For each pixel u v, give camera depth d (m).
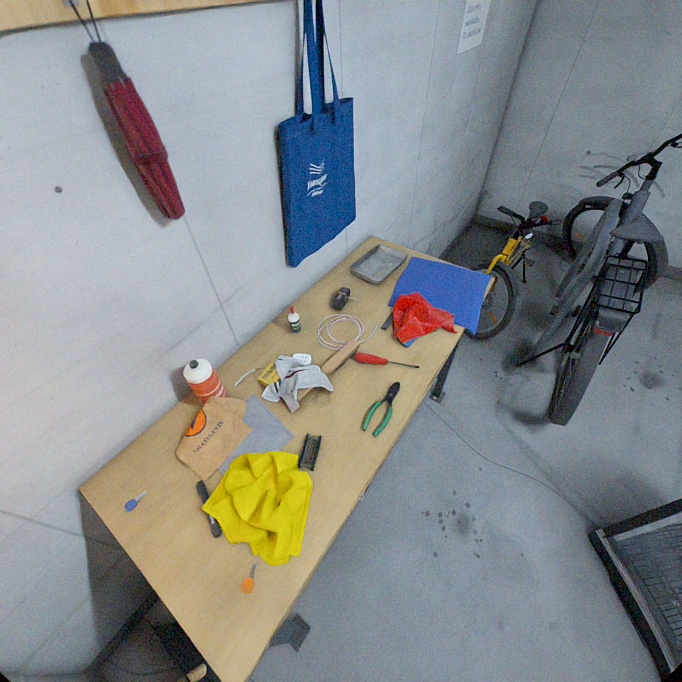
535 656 1.197
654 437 1.711
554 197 2.651
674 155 2.126
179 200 0.666
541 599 1.299
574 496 1.538
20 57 0.463
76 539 0.887
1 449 0.648
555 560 1.380
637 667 1.161
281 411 0.936
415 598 1.314
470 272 1.313
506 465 1.643
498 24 1.736
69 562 0.901
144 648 1.255
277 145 0.882
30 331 0.604
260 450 0.860
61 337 0.649
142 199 0.663
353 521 1.505
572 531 1.446
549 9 2.060
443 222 2.398
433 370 1.009
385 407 0.931
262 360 1.063
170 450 0.871
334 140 0.985
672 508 1.046
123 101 0.526
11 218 0.522
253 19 0.697
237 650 0.609
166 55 0.598
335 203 1.136
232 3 0.638
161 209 0.672
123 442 0.876
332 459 0.837
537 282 2.567
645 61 1.962
